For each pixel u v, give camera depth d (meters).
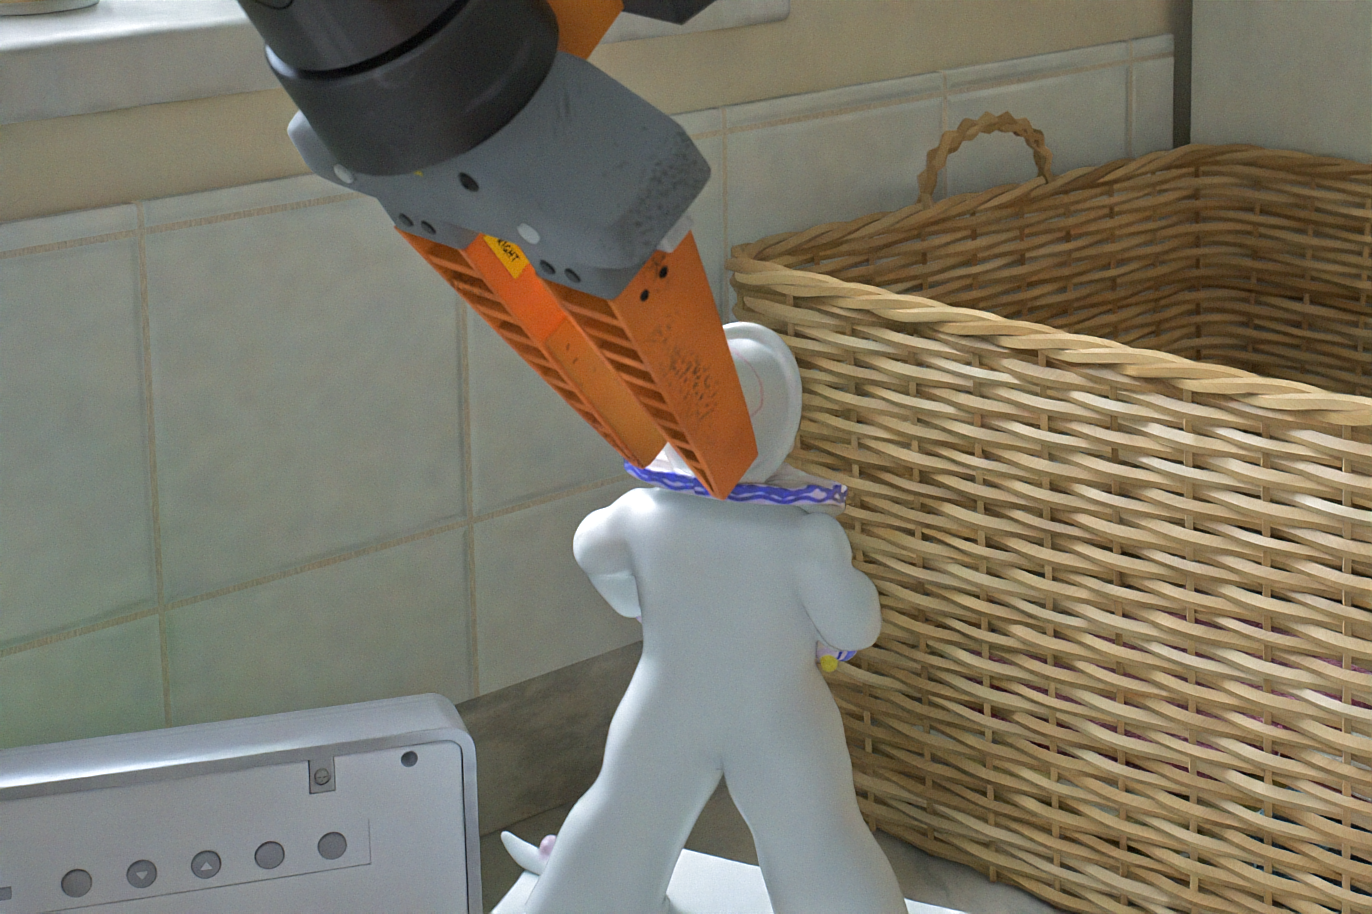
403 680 1.061
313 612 1.024
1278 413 0.905
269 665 1.010
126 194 0.955
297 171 1.011
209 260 0.975
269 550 1.006
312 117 0.563
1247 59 1.387
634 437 0.671
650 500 0.707
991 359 1.003
